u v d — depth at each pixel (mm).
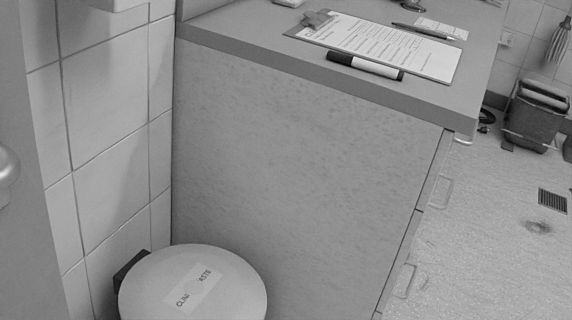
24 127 412
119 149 904
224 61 909
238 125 965
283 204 1010
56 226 810
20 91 394
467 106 787
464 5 1363
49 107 704
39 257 488
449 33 1101
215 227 1133
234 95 935
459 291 1680
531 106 2483
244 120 952
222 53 902
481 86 869
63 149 764
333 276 1045
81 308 962
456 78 880
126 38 808
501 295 1687
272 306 1179
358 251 983
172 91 998
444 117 776
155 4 843
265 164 981
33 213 459
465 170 2345
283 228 1041
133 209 1022
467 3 1391
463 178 2284
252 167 999
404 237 921
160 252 1019
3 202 410
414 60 911
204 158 1045
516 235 1984
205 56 922
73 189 822
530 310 1640
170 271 963
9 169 333
